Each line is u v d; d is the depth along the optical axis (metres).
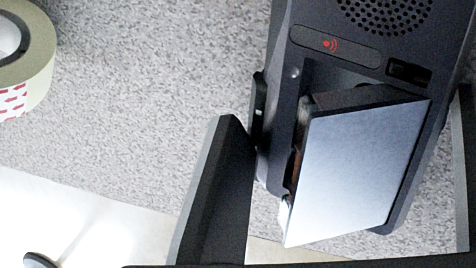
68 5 0.221
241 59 0.201
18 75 0.203
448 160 0.187
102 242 2.216
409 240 0.217
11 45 0.228
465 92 0.156
